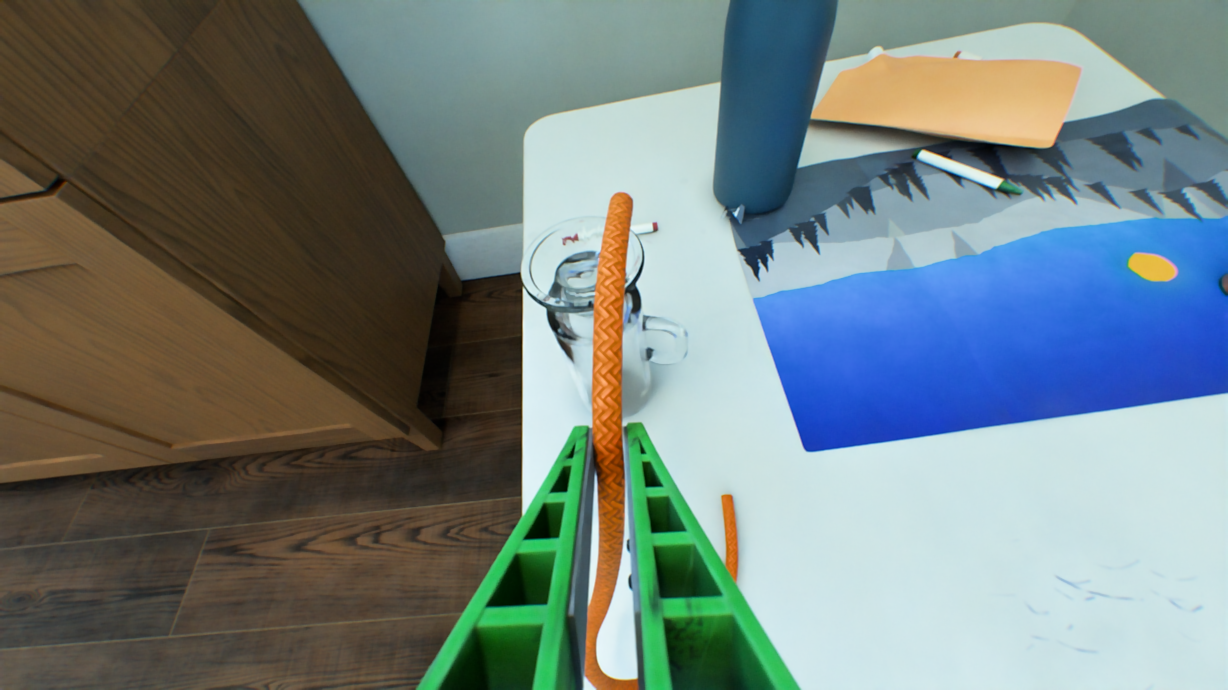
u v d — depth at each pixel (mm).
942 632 238
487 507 817
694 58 720
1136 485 260
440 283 1041
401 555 795
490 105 763
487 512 813
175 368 549
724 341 345
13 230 353
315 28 652
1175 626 227
